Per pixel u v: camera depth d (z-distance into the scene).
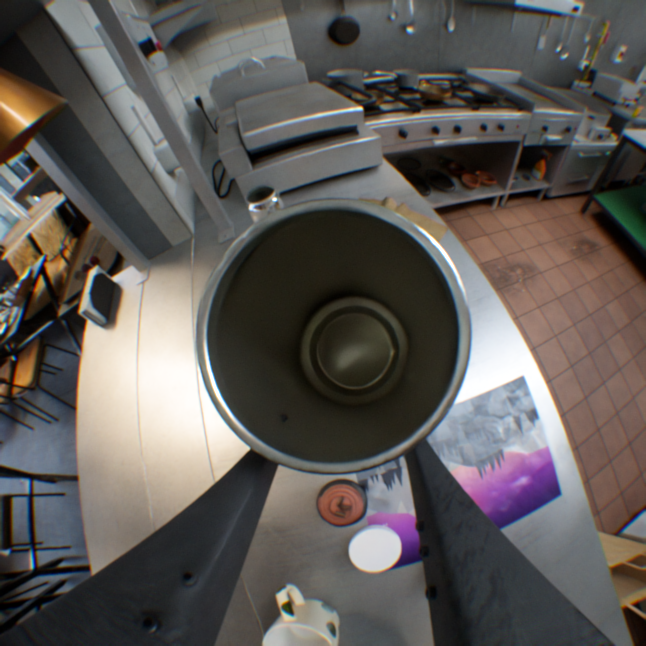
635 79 1.026
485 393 0.356
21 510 1.231
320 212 0.057
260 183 0.582
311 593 0.271
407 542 0.287
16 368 1.384
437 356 0.090
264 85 0.673
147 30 0.355
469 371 0.377
